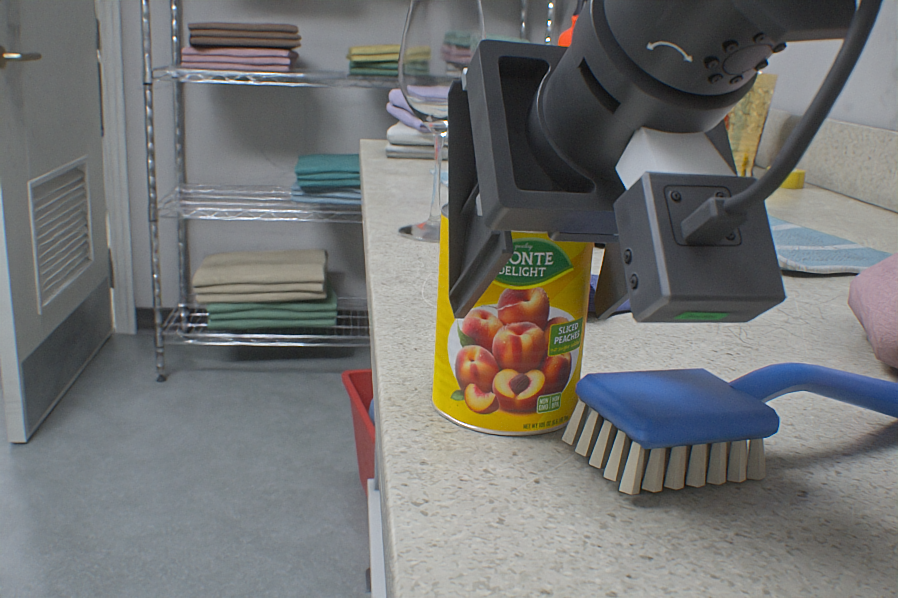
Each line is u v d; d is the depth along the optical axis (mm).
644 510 352
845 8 228
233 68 2533
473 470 378
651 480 357
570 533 333
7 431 2326
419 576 301
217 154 2983
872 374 517
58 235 2546
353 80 2928
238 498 2061
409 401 447
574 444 397
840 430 436
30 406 2282
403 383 470
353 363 2952
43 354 2379
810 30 221
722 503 360
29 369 2272
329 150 3020
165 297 3111
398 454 389
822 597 299
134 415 2469
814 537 337
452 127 362
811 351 553
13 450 2224
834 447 417
